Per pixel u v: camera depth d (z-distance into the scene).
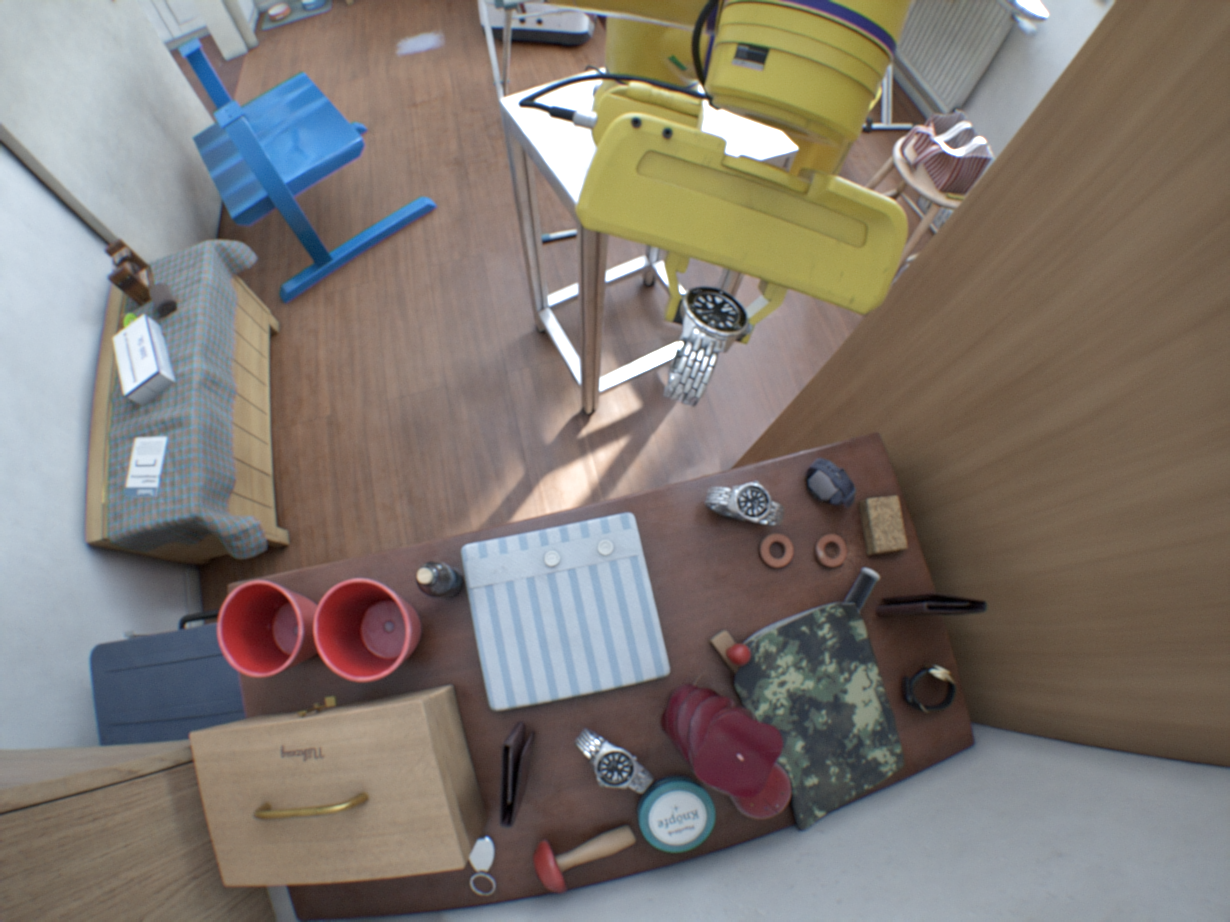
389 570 0.625
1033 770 0.443
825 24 0.206
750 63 0.231
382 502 1.509
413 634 0.531
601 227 0.304
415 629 0.547
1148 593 0.355
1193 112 0.223
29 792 0.268
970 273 0.512
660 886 0.489
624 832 0.522
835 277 0.306
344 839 0.420
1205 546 0.295
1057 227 0.383
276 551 1.456
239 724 0.471
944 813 0.445
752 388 1.636
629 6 0.328
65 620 0.878
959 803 0.451
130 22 1.174
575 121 0.282
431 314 1.695
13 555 0.777
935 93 1.909
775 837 0.532
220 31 2.033
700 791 0.530
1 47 0.686
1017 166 0.403
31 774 0.313
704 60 0.655
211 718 0.813
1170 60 0.222
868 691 0.586
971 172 1.271
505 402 1.607
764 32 0.220
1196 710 0.299
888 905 0.337
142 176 1.315
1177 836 0.234
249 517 1.162
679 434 1.587
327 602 0.525
